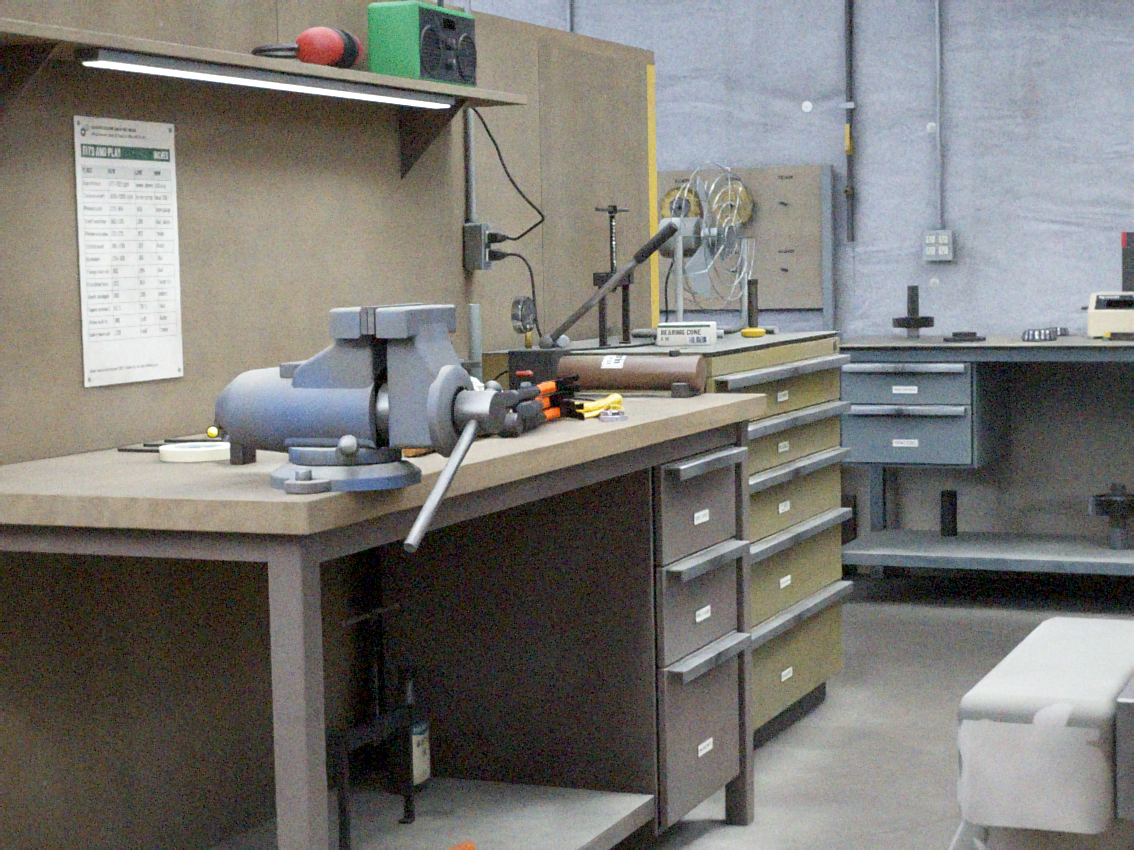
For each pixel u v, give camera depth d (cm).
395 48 408.8
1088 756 52.6
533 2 803.1
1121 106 722.7
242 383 281.1
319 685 270.6
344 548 278.3
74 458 325.1
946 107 745.8
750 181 770.6
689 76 781.7
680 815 401.4
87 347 334.8
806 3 761.8
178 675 364.6
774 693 500.0
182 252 360.0
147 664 355.9
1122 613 676.2
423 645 410.6
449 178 455.1
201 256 365.5
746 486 433.2
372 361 272.5
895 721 529.9
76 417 332.9
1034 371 740.5
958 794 54.4
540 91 505.4
